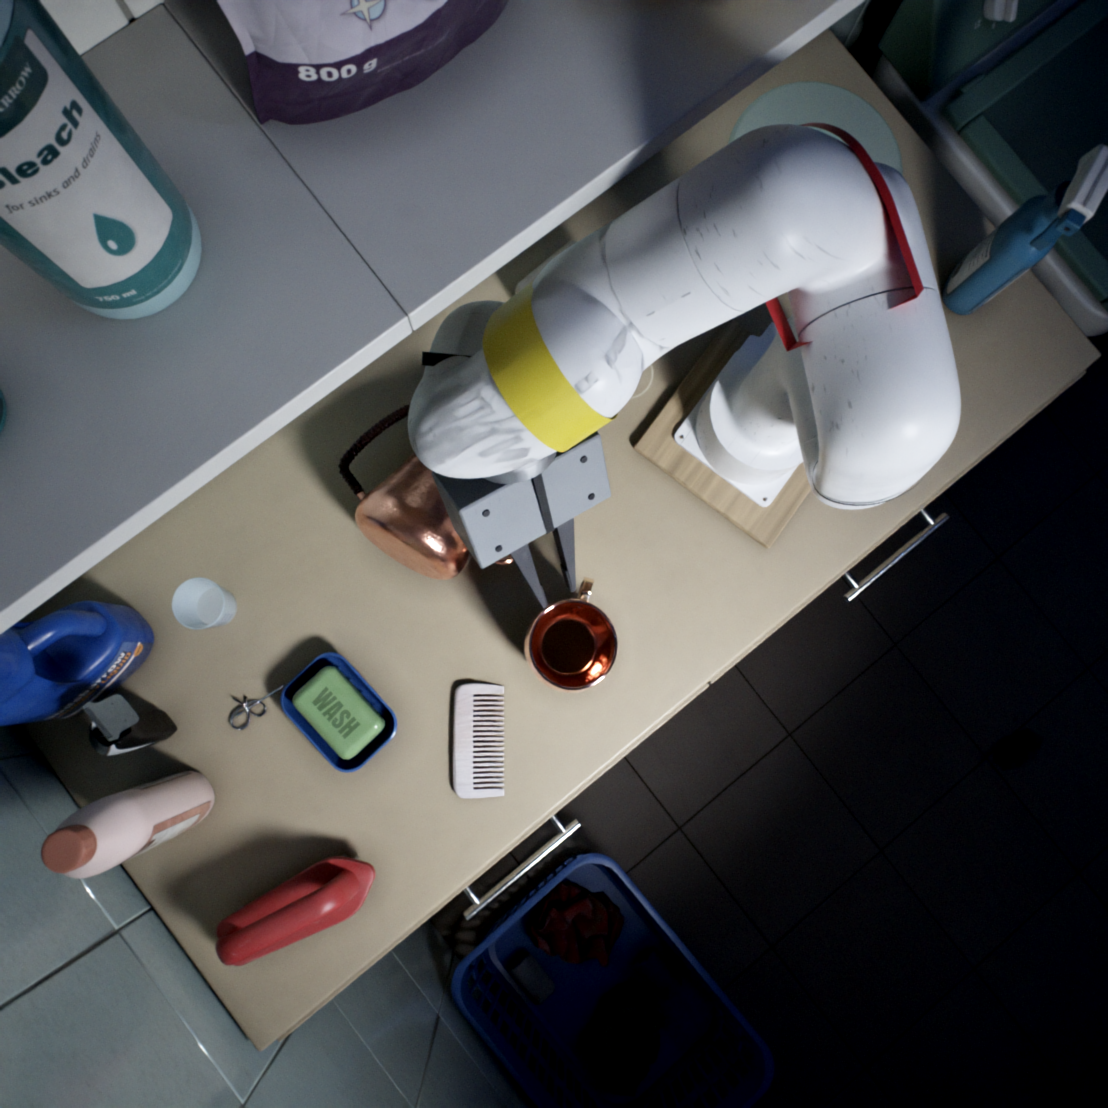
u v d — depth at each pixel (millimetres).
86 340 412
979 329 971
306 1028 985
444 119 434
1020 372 969
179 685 881
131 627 832
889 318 451
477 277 437
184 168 424
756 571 927
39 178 302
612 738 899
